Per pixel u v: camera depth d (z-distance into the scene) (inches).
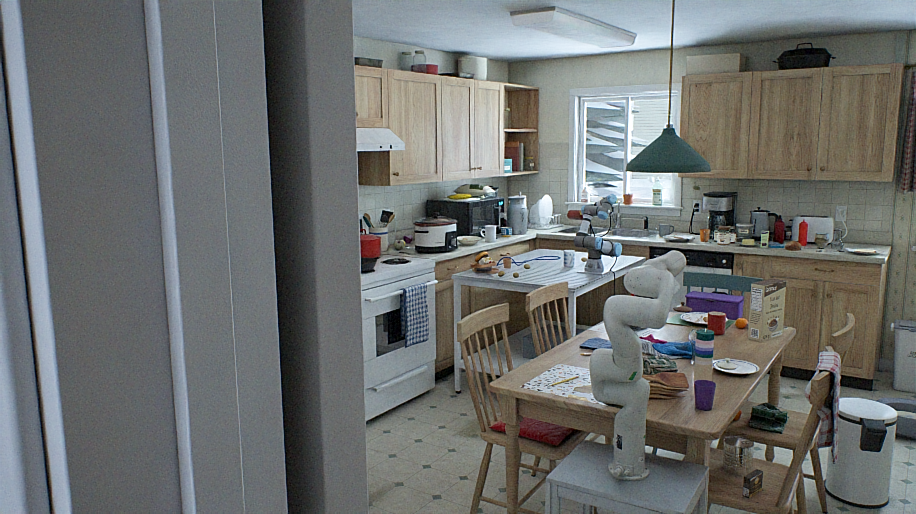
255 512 15.20
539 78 247.39
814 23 174.39
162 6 12.01
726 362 104.49
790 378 194.08
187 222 12.75
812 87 189.14
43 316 11.41
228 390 13.81
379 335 189.82
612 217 234.23
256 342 14.85
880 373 197.44
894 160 184.57
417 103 191.81
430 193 220.50
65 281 11.46
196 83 12.68
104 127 11.79
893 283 195.60
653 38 197.52
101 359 12.07
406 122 188.53
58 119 11.16
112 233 12.05
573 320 163.85
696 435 88.14
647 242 207.76
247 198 14.36
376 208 199.73
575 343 125.92
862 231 197.49
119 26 11.86
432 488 134.56
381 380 165.48
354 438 17.67
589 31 166.03
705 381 95.84
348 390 17.37
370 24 169.25
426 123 195.87
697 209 221.60
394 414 171.28
